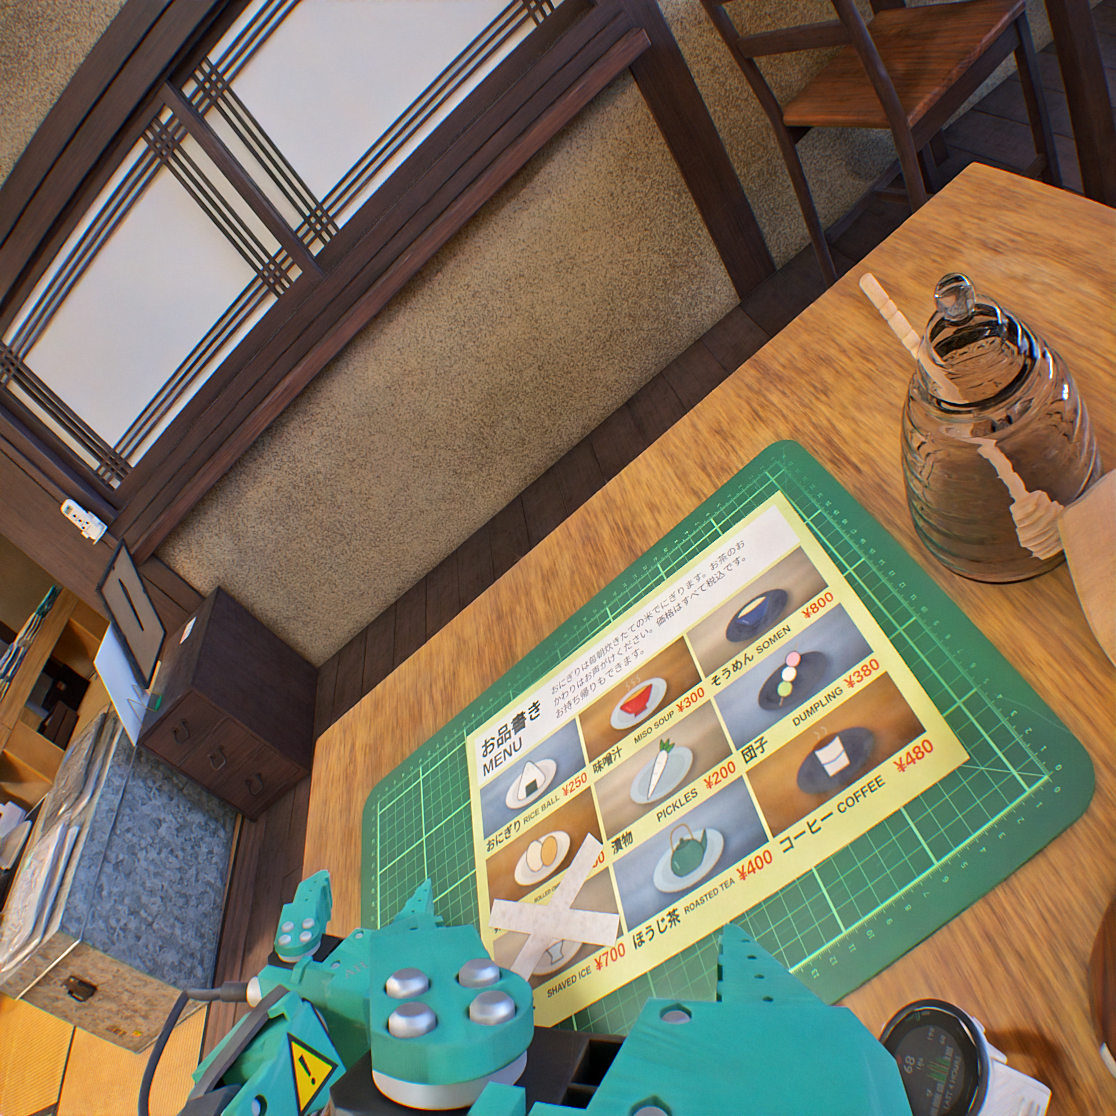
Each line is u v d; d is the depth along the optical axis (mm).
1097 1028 200
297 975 276
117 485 1897
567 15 1511
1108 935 206
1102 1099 191
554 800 439
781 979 106
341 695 2086
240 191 1557
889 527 394
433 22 1493
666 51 1522
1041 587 314
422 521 2068
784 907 312
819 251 1528
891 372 461
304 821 1828
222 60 1442
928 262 496
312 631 2214
